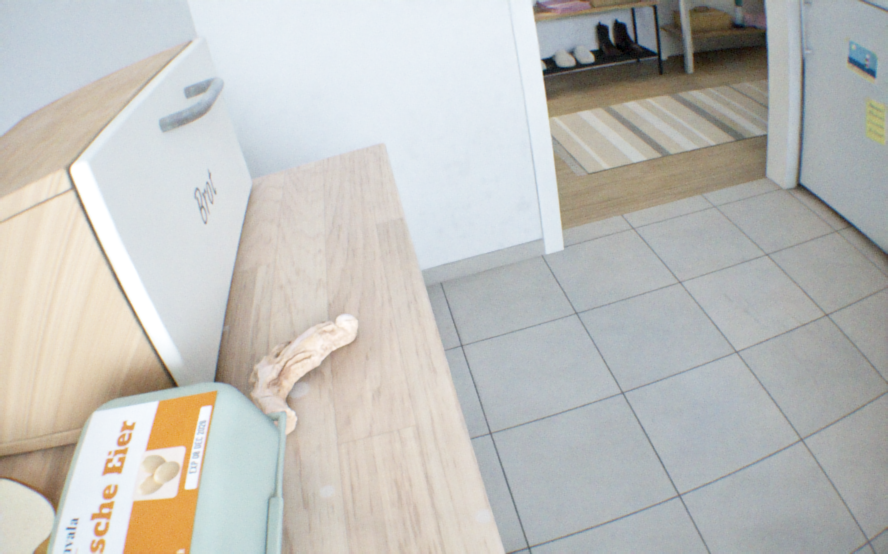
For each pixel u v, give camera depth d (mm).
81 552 178
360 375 346
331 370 354
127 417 241
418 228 1852
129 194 290
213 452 218
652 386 1434
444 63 1593
